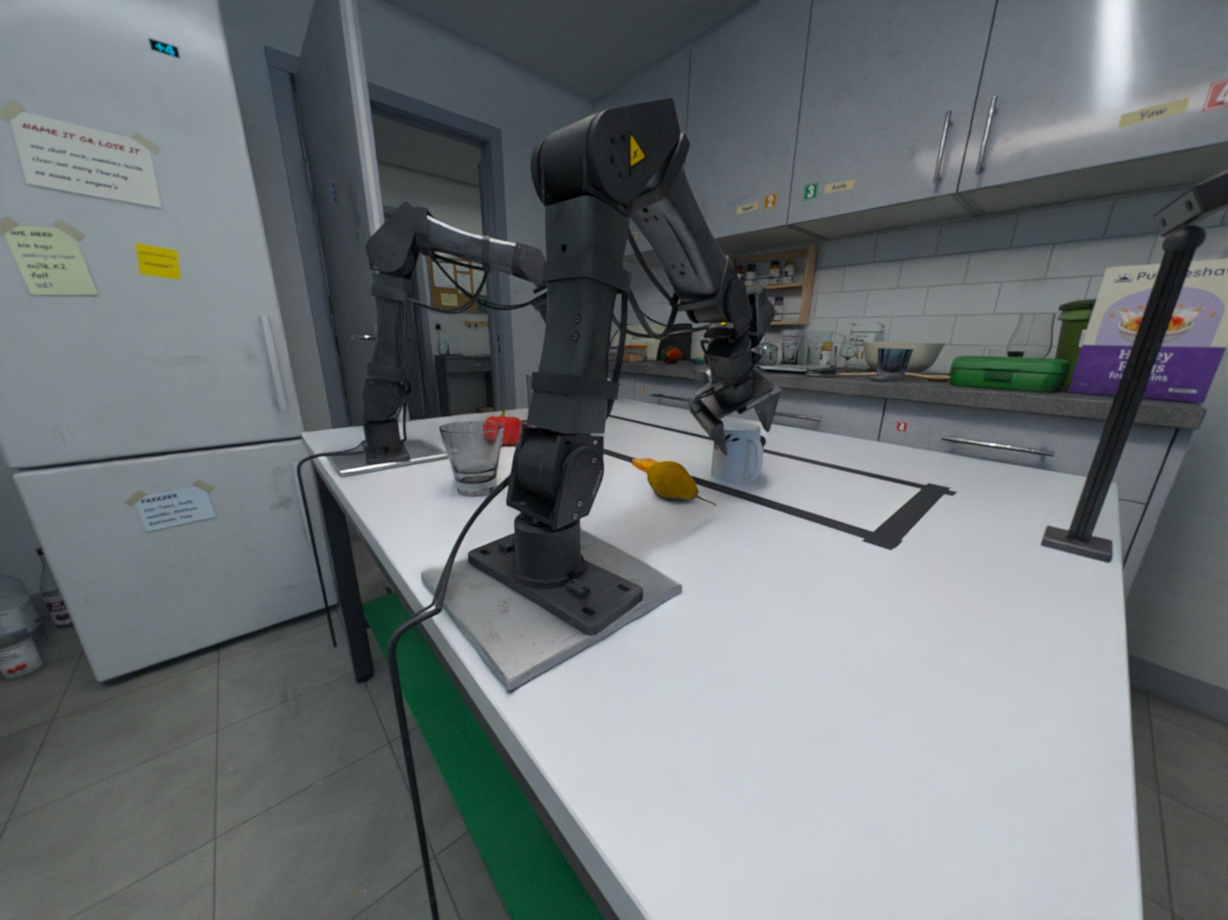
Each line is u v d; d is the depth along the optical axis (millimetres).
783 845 214
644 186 367
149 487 1186
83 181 999
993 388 1033
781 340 1803
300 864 836
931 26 1150
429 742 838
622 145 340
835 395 1255
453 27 1953
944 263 1466
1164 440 816
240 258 1206
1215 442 1122
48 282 998
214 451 1262
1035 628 380
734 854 210
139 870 822
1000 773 251
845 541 540
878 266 1613
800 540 541
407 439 983
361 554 2019
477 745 834
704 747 265
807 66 1389
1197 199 392
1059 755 263
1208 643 1190
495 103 2182
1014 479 800
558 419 367
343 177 1384
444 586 376
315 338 1901
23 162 940
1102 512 648
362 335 1361
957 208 1310
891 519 609
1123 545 880
